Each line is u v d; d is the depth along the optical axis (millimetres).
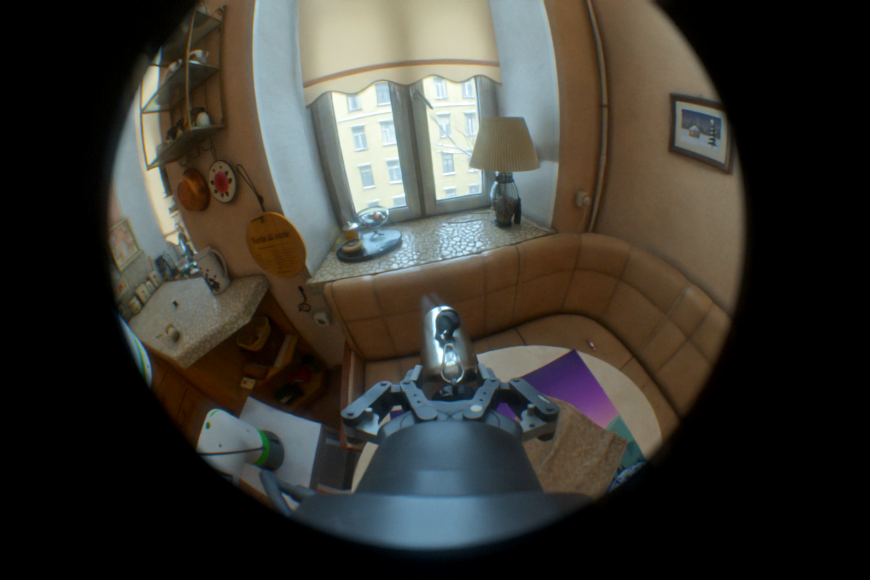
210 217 539
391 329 742
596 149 731
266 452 203
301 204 735
